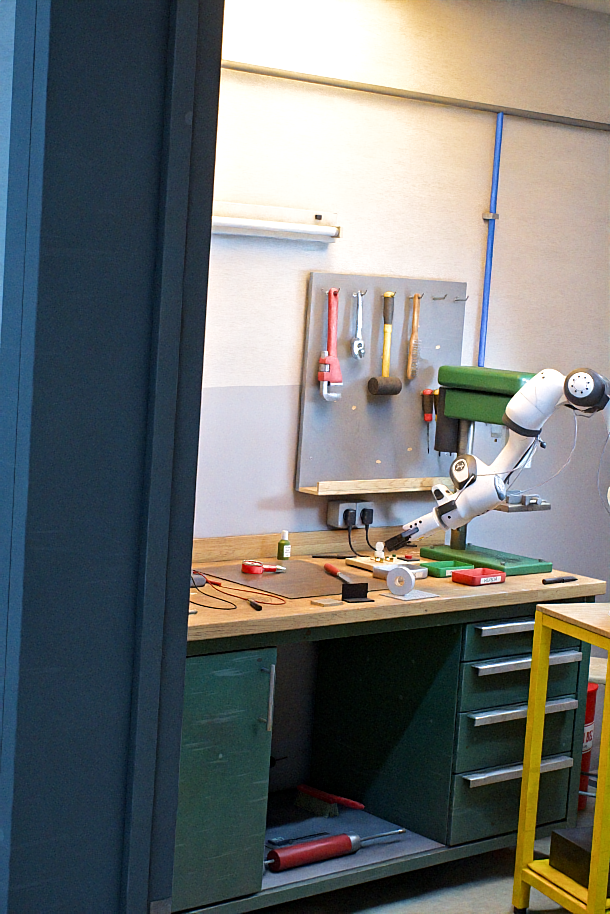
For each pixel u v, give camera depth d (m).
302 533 5.164
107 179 1.674
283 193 4.976
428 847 4.794
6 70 1.679
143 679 1.763
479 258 5.544
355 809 5.092
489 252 5.518
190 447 1.782
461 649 4.773
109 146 1.670
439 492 4.645
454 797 4.794
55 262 1.647
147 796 1.786
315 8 4.968
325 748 5.205
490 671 4.775
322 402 5.134
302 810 5.049
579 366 5.936
